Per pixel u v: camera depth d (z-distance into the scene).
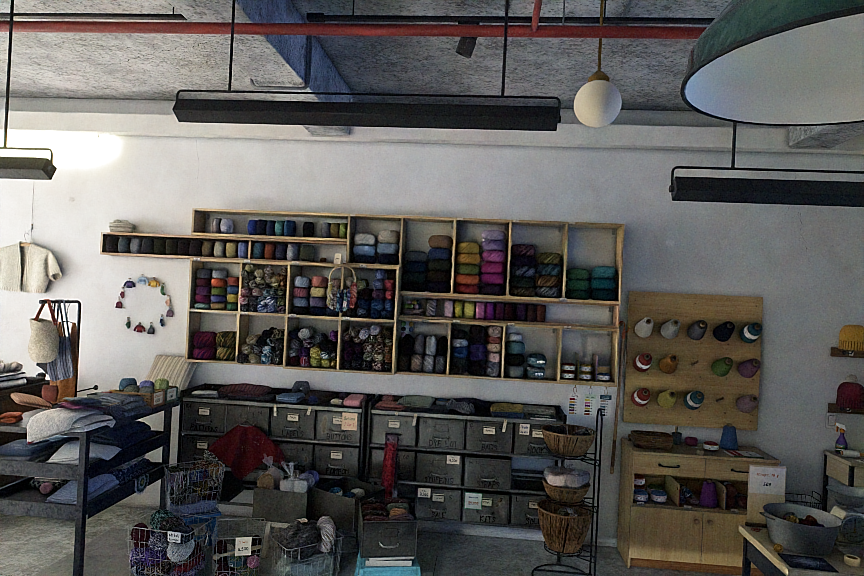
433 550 4.531
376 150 4.960
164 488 4.483
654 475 4.731
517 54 3.810
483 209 4.879
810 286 4.656
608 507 4.771
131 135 5.131
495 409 4.501
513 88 4.426
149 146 5.130
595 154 4.806
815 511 3.128
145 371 5.113
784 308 4.671
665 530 4.346
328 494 4.151
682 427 4.728
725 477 4.314
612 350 4.722
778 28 0.501
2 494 3.832
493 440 4.456
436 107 1.860
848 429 4.622
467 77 4.249
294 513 4.180
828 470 4.572
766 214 4.689
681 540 4.336
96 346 5.153
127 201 5.142
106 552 4.236
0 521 4.682
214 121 1.942
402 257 4.794
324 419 4.562
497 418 4.454
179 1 2.580
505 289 4.717
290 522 4.183
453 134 4.595
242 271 4.784
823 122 0.740
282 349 4.814
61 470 3.579
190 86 4.728
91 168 5.173
